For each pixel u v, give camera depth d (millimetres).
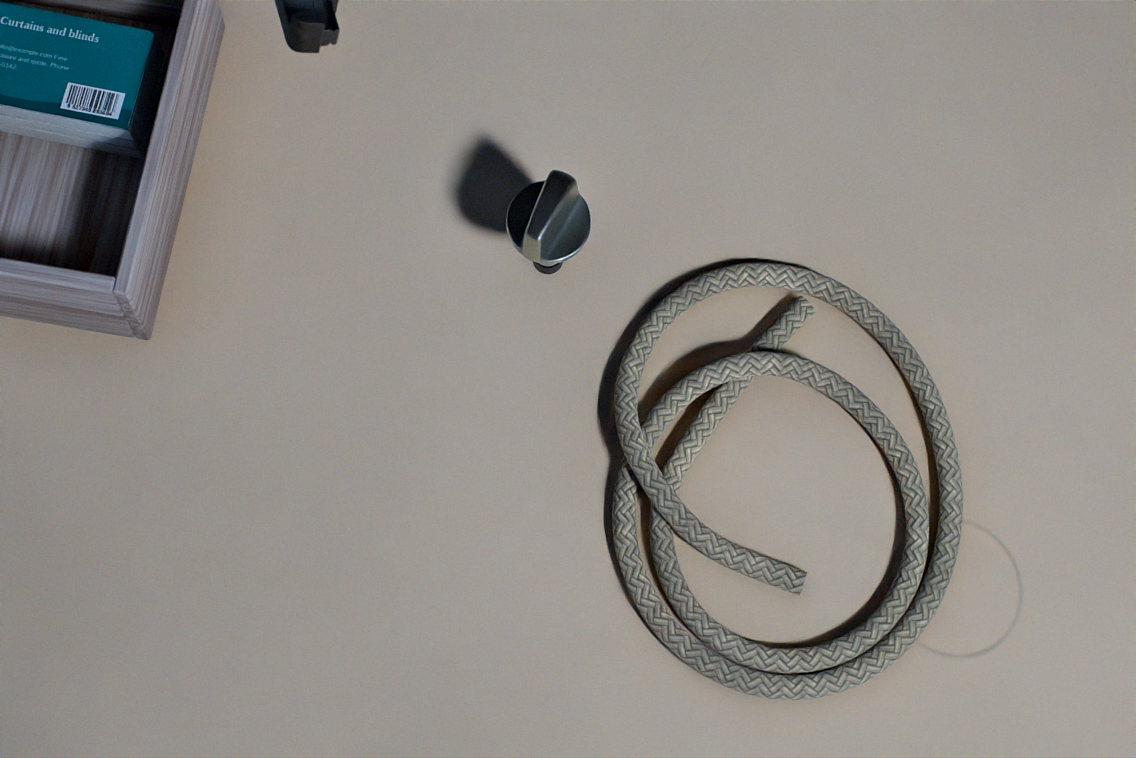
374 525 954
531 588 945
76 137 1001
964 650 939
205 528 951
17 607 937
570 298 996
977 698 931
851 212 1015
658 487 937
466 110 1030
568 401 977
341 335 986
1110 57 1048
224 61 1037
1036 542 957
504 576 946
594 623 939
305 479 961
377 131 1025
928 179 1022
